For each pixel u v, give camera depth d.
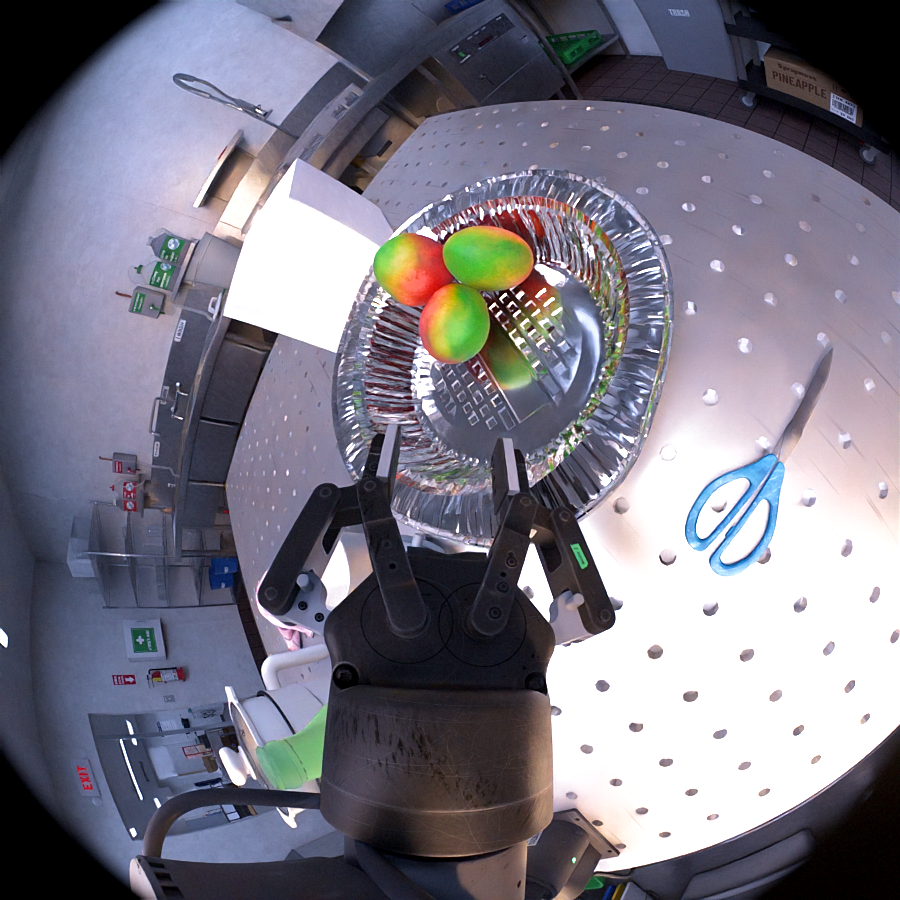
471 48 0.643
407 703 0.062
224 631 2.551
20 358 0.638
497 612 0.096
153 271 1.028
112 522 1.807
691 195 0.171
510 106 0.322
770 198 0.119
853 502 0.092
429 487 0.246
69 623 1.208
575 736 0.192
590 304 0.238
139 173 0.657
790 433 0.131
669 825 0.103
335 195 0.346
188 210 1.021
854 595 0.078
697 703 0.140
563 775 0.185
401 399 0.346
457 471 0.283
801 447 0.126
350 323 0.336
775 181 0.109
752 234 0.140
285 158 1.069
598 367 0.231
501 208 0.236
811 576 0.108
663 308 0.140
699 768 0.116
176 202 0.938
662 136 0.178
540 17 0.685
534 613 0.106
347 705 0.066
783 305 0.132
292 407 0.578
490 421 0.290
